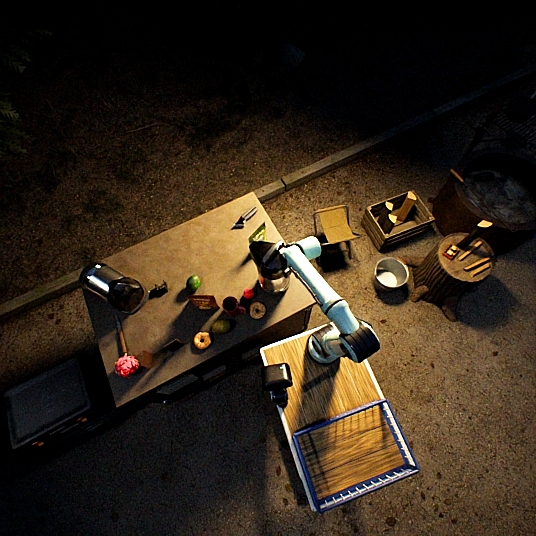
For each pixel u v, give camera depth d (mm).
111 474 2238
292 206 3090
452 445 2221
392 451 1375
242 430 2316
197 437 2310
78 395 1895
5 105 2810
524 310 2585
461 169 2645
